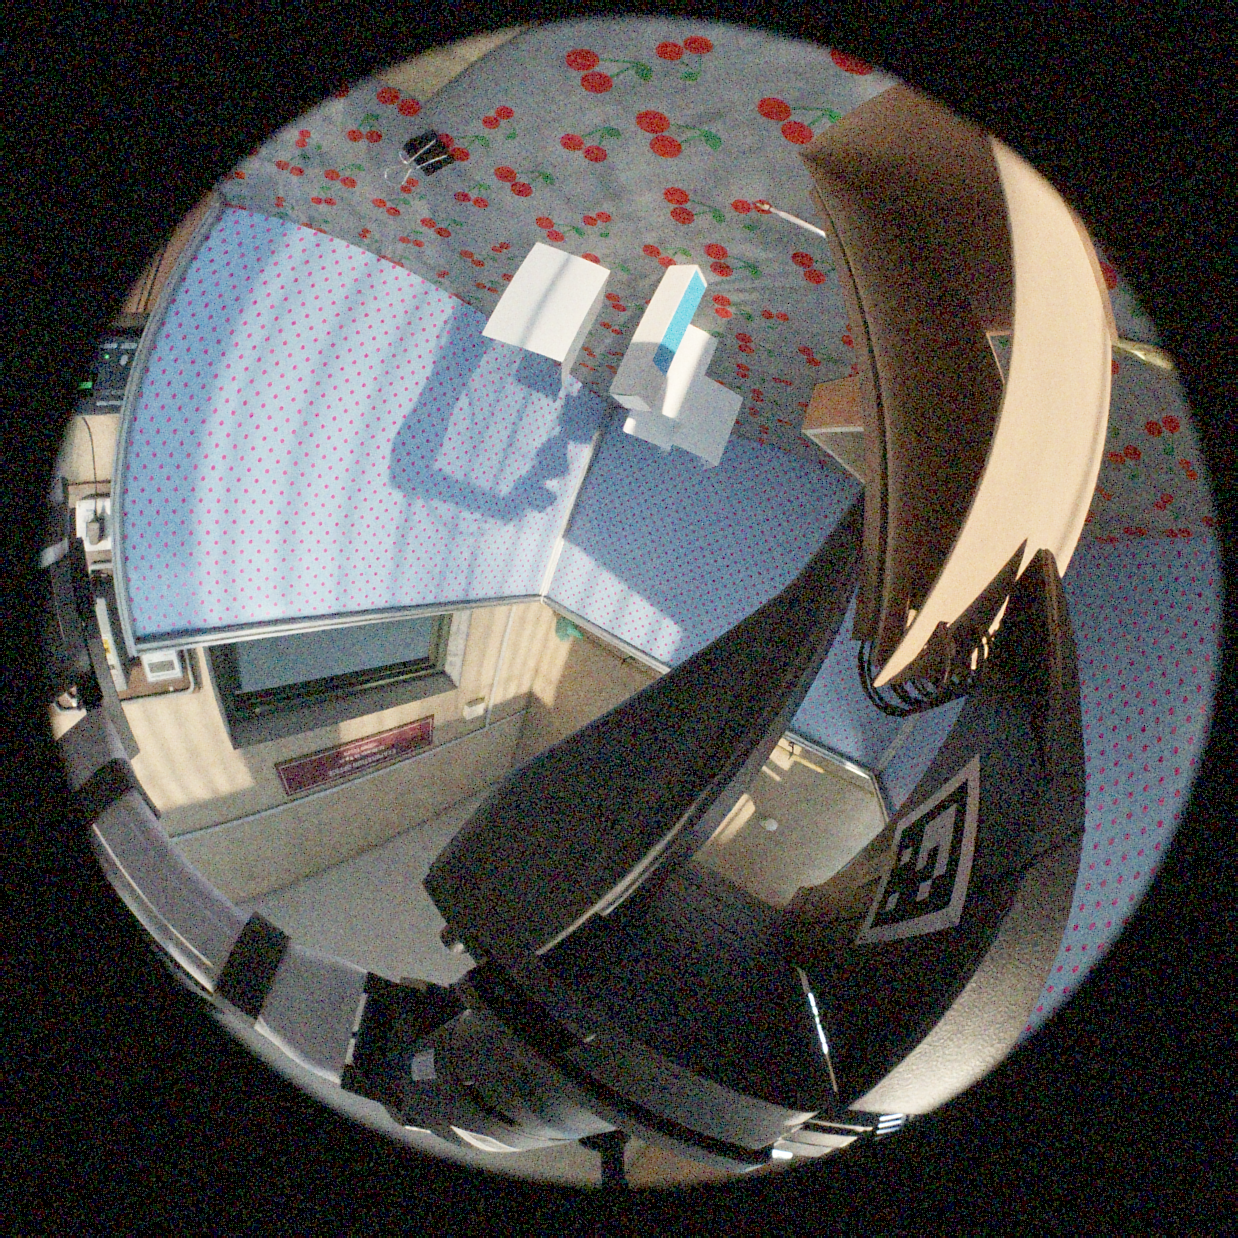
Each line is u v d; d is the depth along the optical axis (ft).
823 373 1.127
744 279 0.760
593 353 1.843
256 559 1.009
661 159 0.317
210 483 0.628
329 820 2.956
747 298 0.862
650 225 0.610
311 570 1.354
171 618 0.551
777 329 0.979
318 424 1.053
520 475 2.532
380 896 3.084
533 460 2.569
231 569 0.877
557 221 0.637
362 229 0.481
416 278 0.992
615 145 0.278
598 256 0.833
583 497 3.229
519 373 1.990
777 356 1.176
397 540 1.834
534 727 6.793
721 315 1.037
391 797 4.092
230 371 0.471
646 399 0.959
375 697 3.698
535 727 6.779
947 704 1.664
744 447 2.523
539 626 6.027
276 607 1.197
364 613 1.776
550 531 3.200
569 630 5.640
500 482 2.390
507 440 2.242
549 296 0.905
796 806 4.412
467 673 4.836
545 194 0.492
